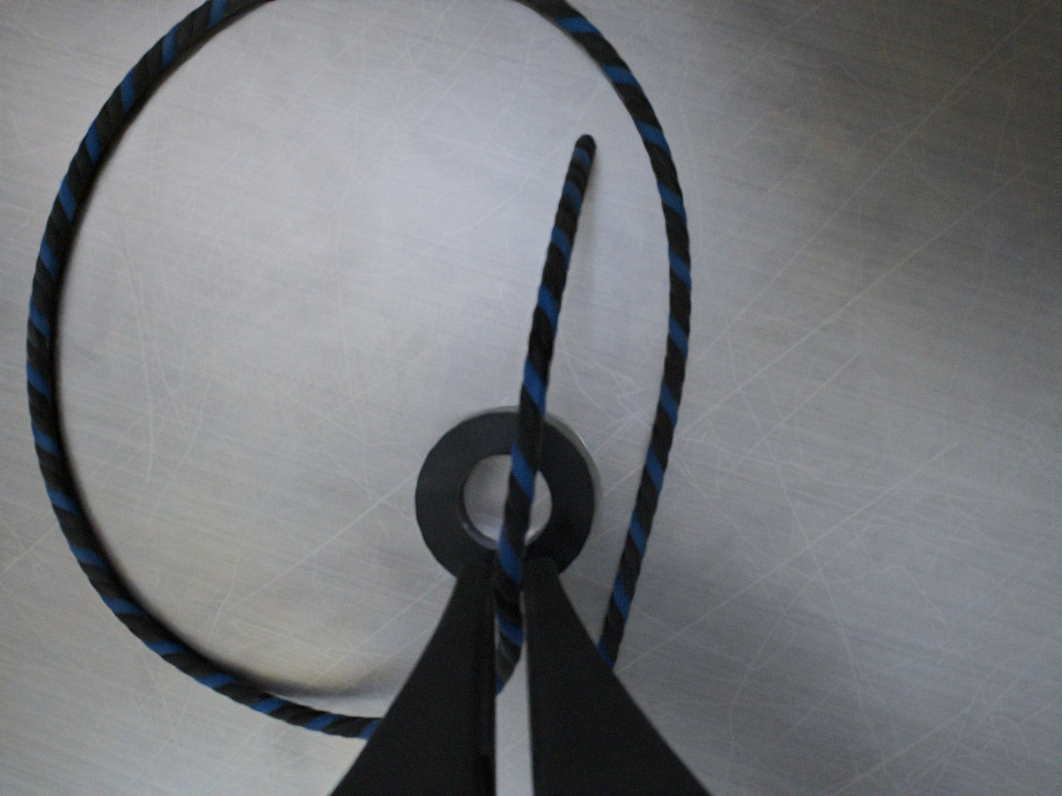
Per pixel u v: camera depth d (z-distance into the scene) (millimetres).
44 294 161
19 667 167
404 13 157
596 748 92
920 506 150
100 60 163
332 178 159
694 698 154
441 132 157
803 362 151
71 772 167
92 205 164
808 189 150
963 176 148
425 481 146
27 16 164
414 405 158
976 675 149
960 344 148
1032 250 147
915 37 148
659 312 153
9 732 168
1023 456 148
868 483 151
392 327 158
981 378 148
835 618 152
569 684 101
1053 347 147
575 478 143
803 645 152
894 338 149
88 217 164
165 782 165
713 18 151
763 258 151
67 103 164
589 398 155
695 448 153
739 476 153
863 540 151
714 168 152
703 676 154
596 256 154
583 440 154
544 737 94
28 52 164
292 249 160
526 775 158
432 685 102
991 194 147
